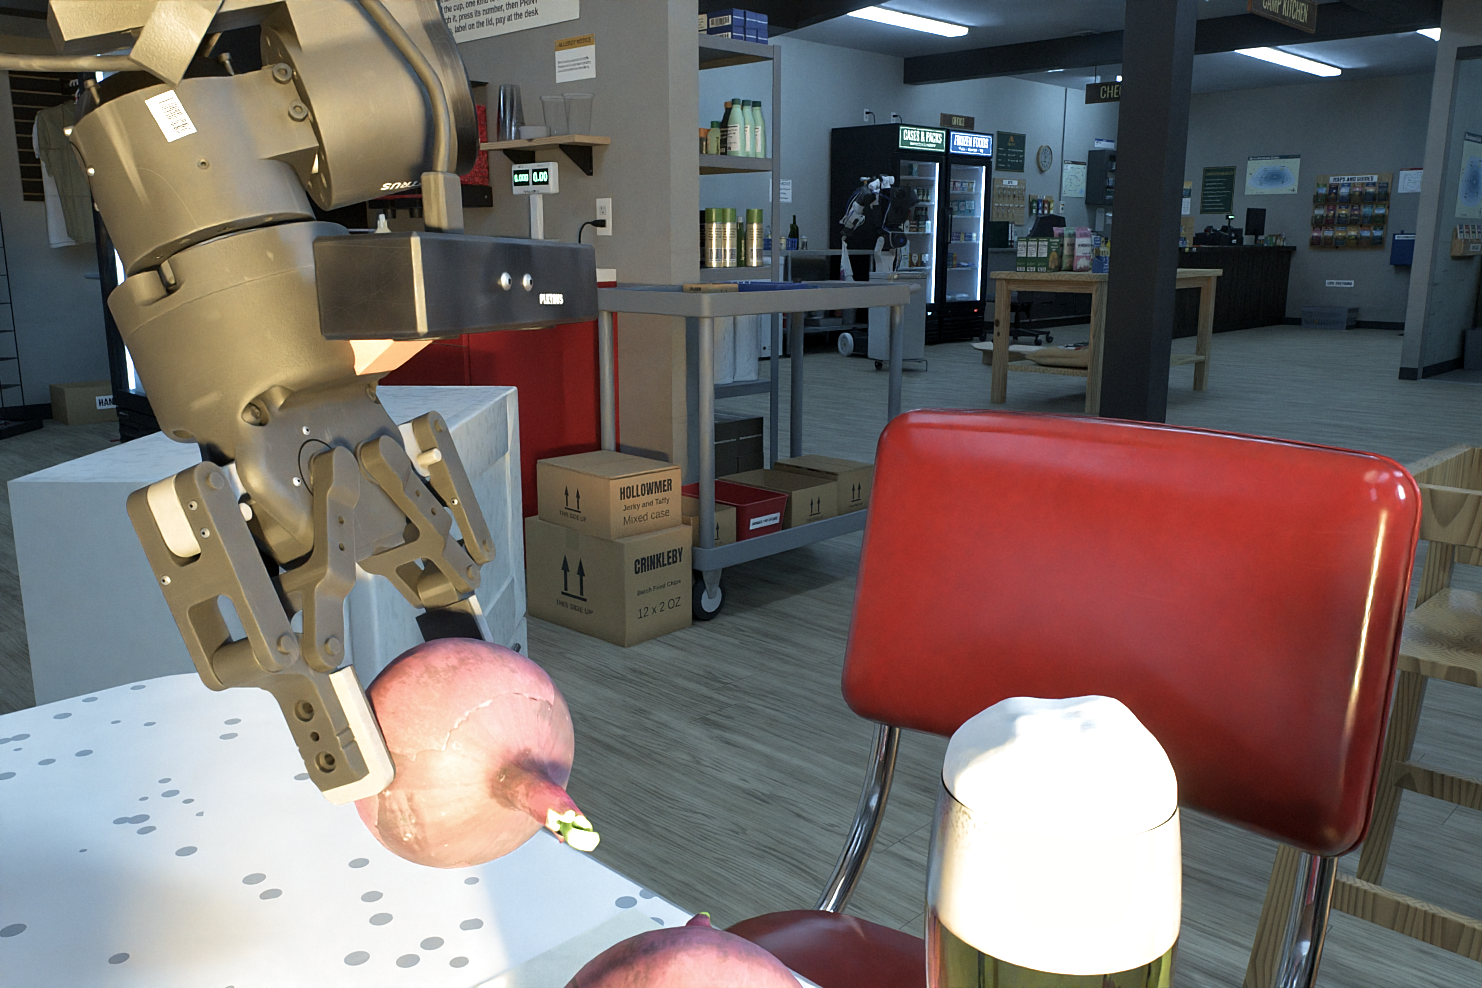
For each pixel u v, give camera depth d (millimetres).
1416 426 6379
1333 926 1733
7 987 386
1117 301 5760
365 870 458
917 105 11836
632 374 3719
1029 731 206
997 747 204
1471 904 1791
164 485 312
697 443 3710
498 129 4020
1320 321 13349
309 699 333
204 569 312
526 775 343
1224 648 795
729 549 3079
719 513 3155
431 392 1792
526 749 355
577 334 3622
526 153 3885
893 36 10346
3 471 5124
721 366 3892
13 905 434
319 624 334
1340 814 748
